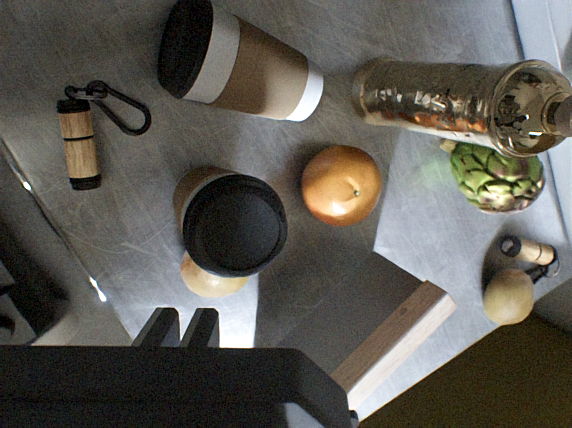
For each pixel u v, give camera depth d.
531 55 0.507
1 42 0.368
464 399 1.013
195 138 0.430
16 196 1.229
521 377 1.004
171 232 0.442
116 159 0.413
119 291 0.439
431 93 0.370
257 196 0.343
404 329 0.407
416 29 0.474
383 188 0.502
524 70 0.311
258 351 0.166
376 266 0.494
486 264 0.568
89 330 1.363
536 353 1.037
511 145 0.319
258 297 0.484
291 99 0.396
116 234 0.427
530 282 0.545
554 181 0.573
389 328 0.417
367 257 0.511
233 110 0.402
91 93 0.390
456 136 0.365
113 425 0.138
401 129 0.493
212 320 0.219
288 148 0.459
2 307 1.073
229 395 0.147
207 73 0.360
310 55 0.446
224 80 0.368
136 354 0.164
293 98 0.396
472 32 0.494
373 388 0.405
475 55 0.501
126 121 0.409
